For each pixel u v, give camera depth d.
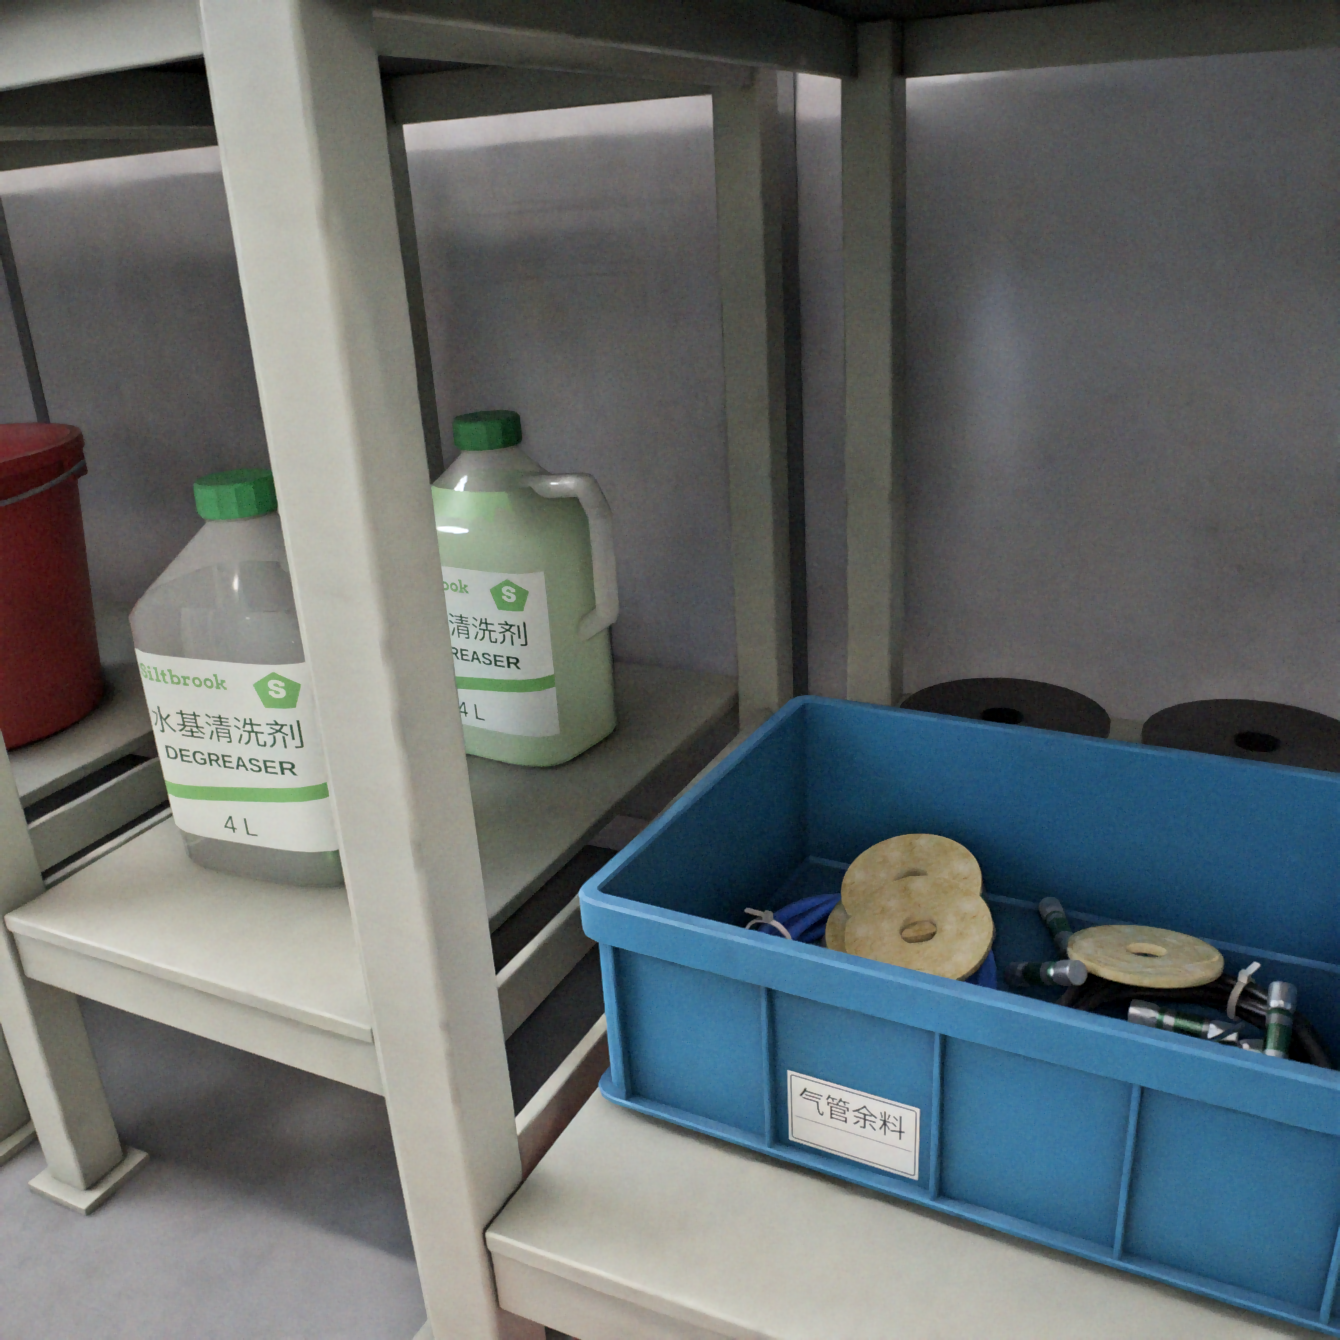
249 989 0.739
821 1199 0.562
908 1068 0.528
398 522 0.449
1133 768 0.693
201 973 0.758
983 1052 0.507
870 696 1.079
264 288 0.417
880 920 0.682
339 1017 0.710
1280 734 0.842
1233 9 0.806
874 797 0.782
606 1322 0.545
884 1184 0.552
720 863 0.702
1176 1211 0.488
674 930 0.556
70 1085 0.900
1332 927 0.669
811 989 0.530
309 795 0.816
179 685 0.816
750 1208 0.559
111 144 1.248
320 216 0.397
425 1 0.465
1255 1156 0.463
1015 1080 0.504
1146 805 0.697
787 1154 0.573
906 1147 0.544
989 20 0.872
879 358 0.970
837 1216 0.552
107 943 0.794
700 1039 0.582
